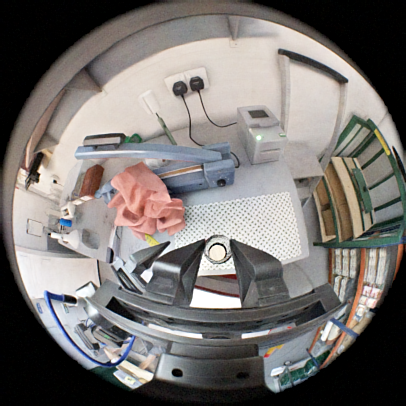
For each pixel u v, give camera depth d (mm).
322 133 479
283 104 303
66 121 237
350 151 536
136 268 161
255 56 183
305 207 1064
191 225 364
